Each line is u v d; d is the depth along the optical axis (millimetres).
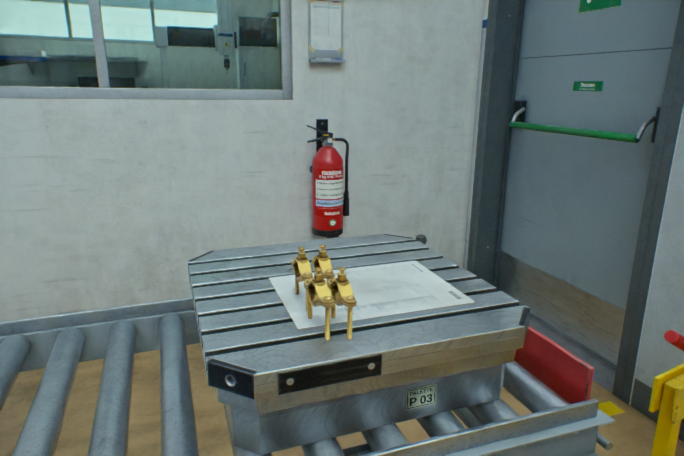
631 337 1935
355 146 2568
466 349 727
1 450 1715
